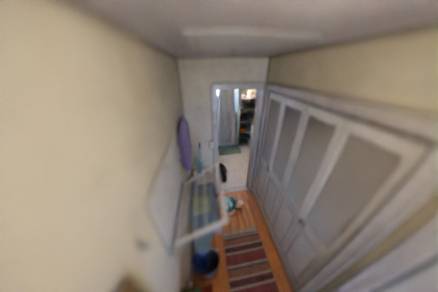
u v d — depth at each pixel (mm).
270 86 1679
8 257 157
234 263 1669
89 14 323
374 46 591
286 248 1522
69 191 256
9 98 171
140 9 349
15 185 173
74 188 268
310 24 494
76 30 285
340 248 836
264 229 2048
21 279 167
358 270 716
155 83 829
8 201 164
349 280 751
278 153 1644
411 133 490
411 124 479
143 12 368
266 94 1810
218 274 1576
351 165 757
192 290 947
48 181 218
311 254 1118
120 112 456
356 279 709
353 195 750
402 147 522
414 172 477
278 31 585
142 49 651
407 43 477
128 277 416
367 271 651
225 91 3662
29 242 182
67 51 264
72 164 267
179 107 1634
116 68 439
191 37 637
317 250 1043
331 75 845
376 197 628
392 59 530
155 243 658
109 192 375
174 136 1285
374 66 601
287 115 1422
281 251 1640
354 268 739
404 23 418
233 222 2180
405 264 503
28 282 174
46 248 204
